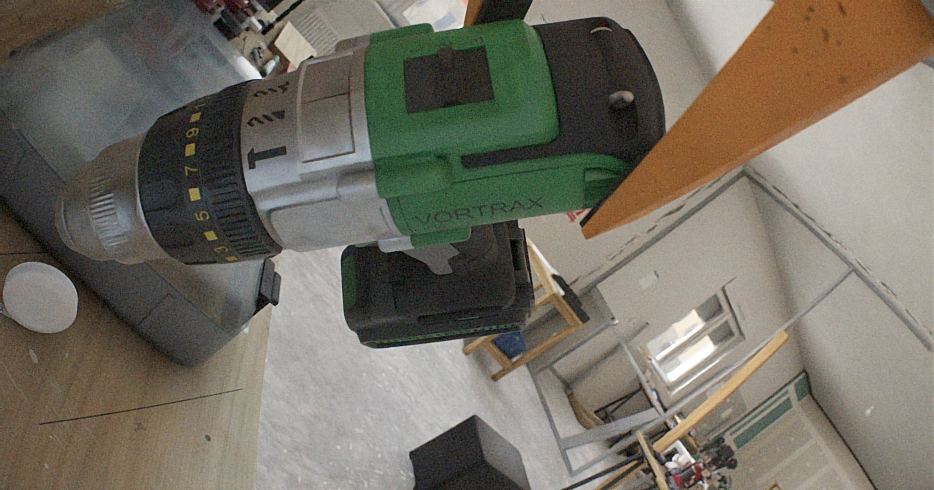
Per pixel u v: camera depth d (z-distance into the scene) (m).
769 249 5.977
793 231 4.882
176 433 0.330
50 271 0.243
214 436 0.362
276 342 2.070
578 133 0.138
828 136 3.096
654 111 0.142
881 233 3.015
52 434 0.231
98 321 0.321
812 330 5.977
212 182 0.144
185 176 0.146
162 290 0.331
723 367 6.902
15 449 0.198
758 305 6.428
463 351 3.998
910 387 3.498
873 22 0.060
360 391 2.402
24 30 0.367
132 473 0.271
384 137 0.137
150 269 0.322
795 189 4.238
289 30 1.278
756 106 0.087
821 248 4.354
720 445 5.076
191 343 0.356
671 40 4.494
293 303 2.374
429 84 0.140
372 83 0.139
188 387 0.371
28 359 0.243
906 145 2.191
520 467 2.395
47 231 0.289
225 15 0.838
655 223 5.454
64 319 0.260
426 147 0.137
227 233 0.153
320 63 0.148
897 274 3.022
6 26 0.340
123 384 0.311
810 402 7.737
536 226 5.219
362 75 0.140
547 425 4.681
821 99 0.074
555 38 0.142
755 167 4.929
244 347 0.467
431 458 2.297
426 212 0.152
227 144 0.143
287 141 0.143
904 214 2.569
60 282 0.246
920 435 3.553
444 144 0.137
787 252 5.434
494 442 2.332
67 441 0.238
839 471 6.552
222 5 0.760
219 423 0.377
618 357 6.234
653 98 0.143
